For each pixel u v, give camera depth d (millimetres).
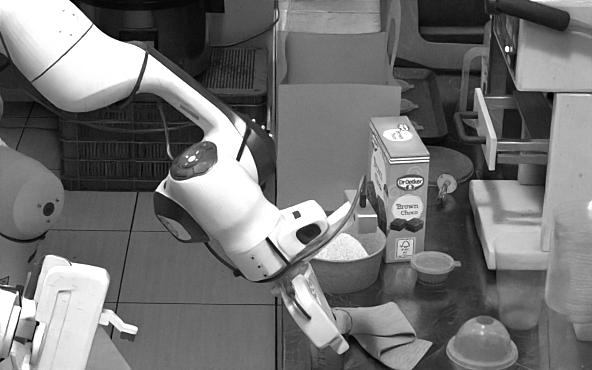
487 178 2638
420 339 2150
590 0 2152
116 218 4289
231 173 1904
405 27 3087
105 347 2453
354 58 2679
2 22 1907
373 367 2087
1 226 2158
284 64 2563
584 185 2264
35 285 1782
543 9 2118
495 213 2426
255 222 1924
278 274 1957
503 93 2573
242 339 3706
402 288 2291
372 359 2105
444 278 2297
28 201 2127
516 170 2687
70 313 1777
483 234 2371
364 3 3515
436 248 2411
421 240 2357
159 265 4042
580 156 2244
